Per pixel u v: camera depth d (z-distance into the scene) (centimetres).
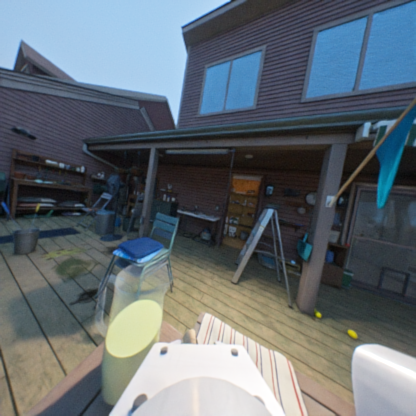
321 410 42.4
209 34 330.7
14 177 256.4
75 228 249.3
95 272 140.6
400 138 76.1
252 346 55.7
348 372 89.3
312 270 135.4
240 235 415.3
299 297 144.6
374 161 179.1
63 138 315.7
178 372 6.0
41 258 147.0
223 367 6.4
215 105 320.3
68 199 343.0
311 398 45.3
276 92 260.5
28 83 255.7
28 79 253.9
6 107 239.2
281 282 191.4
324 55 229.2
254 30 284.6
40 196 296.3
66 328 84.5
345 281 209.3
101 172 402.0
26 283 111.8
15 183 232.5
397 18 192.7
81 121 342.0
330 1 228.2
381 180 81.6
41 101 275.3
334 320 135.7
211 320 64.1
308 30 240.9
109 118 403.6
